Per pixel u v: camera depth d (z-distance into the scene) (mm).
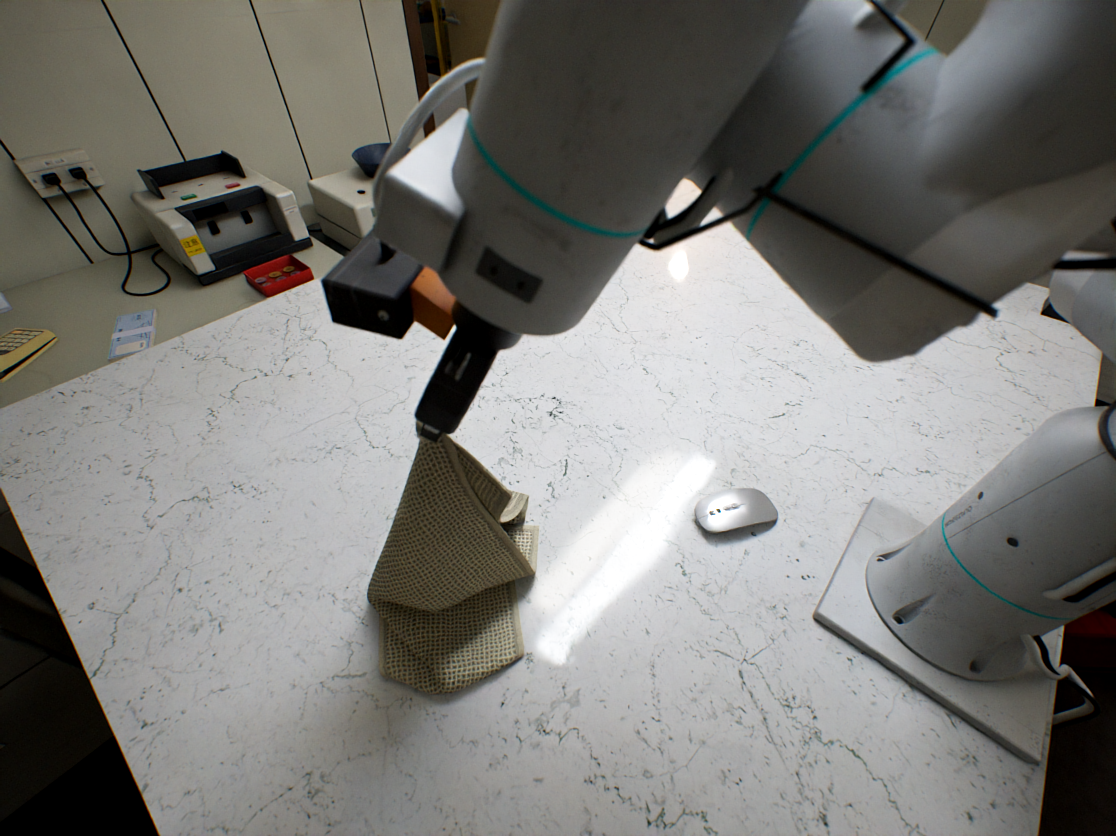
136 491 657
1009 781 457
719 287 1047
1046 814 1126
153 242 1298
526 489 672
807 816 435
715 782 450
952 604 477
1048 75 160
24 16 977
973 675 498
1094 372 872
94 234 1205
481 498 452
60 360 964
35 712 986
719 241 1195
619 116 168
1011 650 478
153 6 1096
